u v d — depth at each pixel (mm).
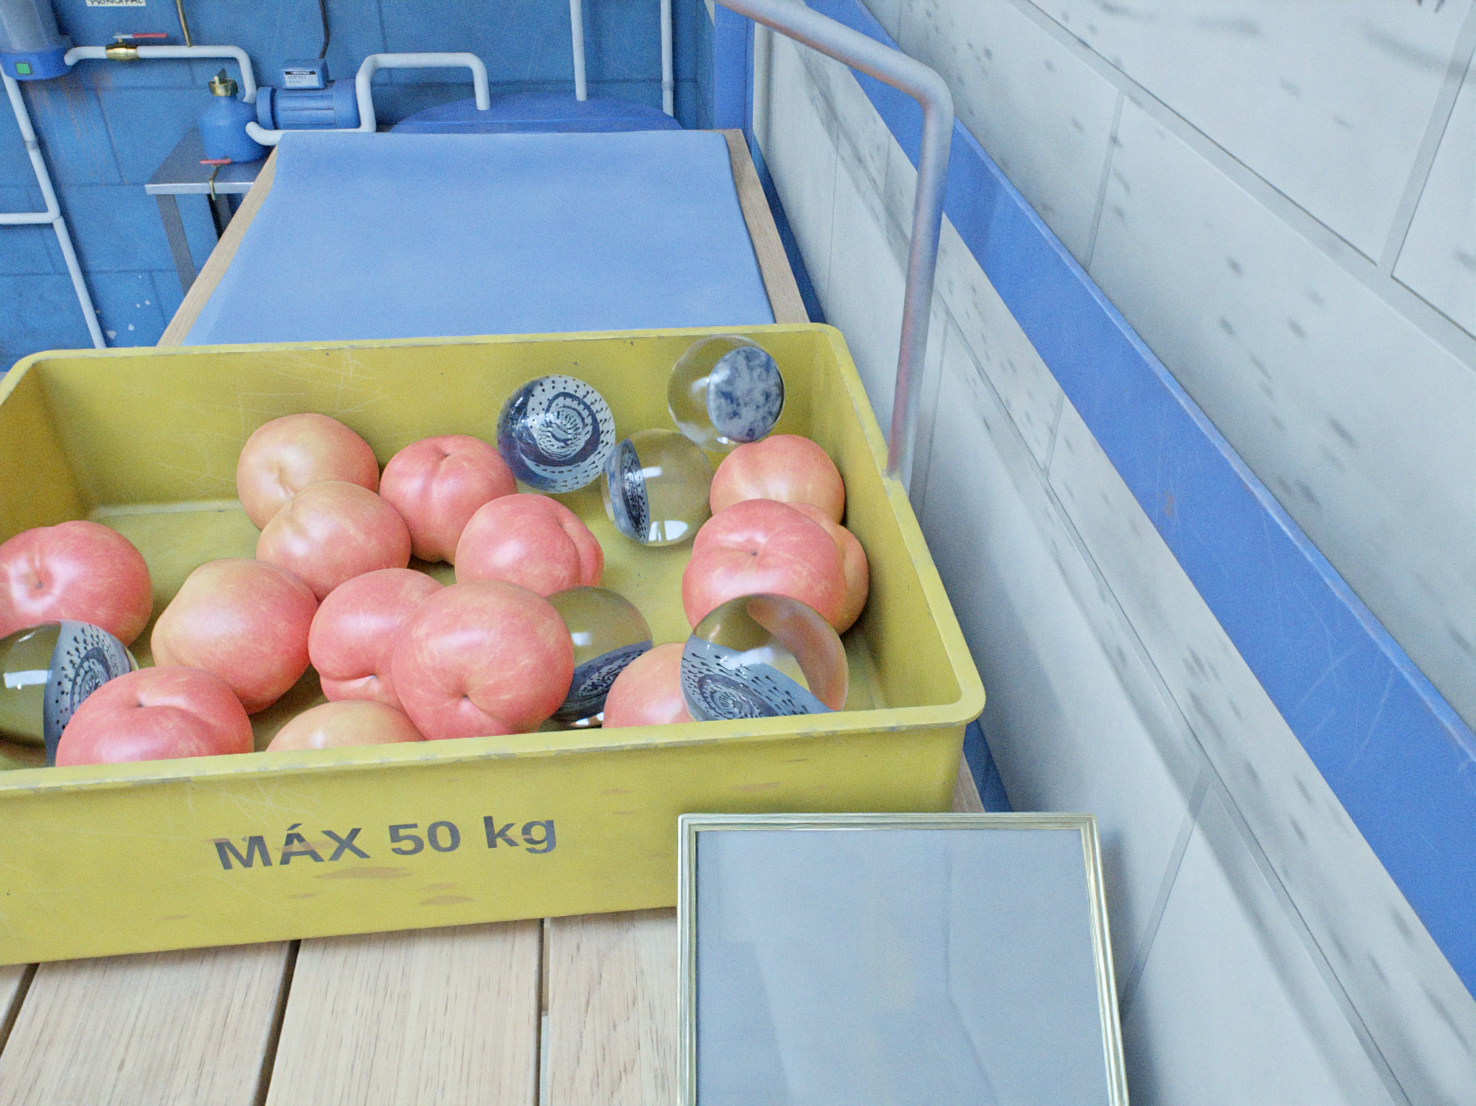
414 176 1369
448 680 541
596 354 782
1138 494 430
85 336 2820
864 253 1025
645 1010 545
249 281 1147
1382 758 300
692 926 498
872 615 689
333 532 672
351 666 605
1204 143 441
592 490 837
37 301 2760
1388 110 339
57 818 484
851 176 1062
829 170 1162
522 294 1143
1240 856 443
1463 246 312
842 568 602
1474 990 272
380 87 2563
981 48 688
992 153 678
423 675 544
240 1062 523
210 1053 527
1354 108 354
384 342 765
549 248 1228
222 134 2346
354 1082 516
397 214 1301
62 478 769
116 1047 529
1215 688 455
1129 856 543
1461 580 319
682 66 2603
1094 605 566
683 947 494
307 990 551
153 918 526
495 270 1187
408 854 519
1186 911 490
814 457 728
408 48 2524
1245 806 435
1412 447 336
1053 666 625
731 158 1472
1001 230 563
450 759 480
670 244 1227
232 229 1273
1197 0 441
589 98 2538
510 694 542
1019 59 628
